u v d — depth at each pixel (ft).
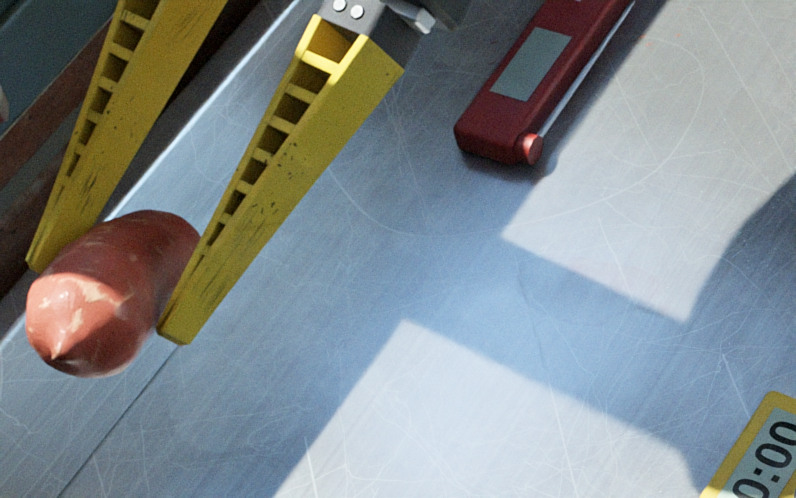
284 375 3.359
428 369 3.337
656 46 3.720
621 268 3.422
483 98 3.602
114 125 2.281
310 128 2.194
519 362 3.327
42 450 3.182
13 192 3.111
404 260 3.479
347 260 3.491
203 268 2.189
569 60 3.643
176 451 3.289
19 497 3.169
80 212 2.290
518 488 3.183
